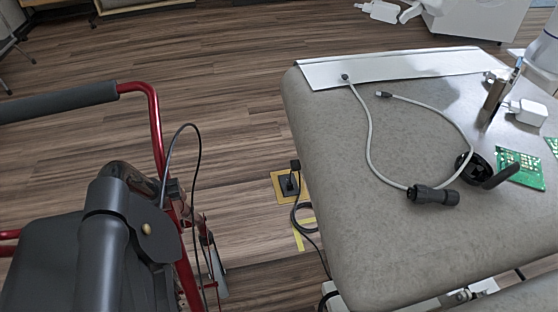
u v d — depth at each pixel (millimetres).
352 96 627
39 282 475
